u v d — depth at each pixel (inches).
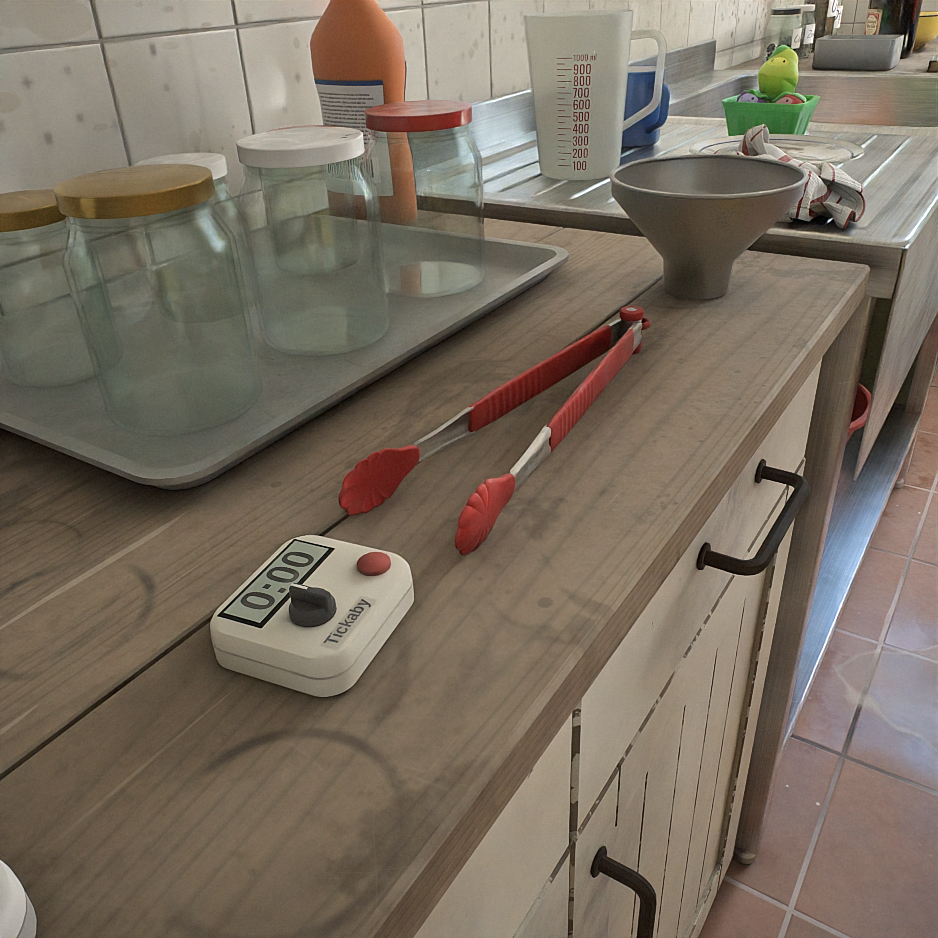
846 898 44.97
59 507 17.15
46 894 9.83
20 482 18.09
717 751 32.66
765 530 27.98
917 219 30.52
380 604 12.89
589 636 13.23
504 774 11.46
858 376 32.17
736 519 23.63
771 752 42.02
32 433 18.33
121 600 14.46
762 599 32.34
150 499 17.25
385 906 9.57
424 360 22.71
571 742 16.53
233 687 12.56
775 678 39.80
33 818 10.74
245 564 15.19
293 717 12.00
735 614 27.21
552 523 15.84
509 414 19.76
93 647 13.47
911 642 61.18
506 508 16.35
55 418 20.53
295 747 11.53
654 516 15.88
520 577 14.49
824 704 56.55
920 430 87.64
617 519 15.86
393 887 9.71
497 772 11.22
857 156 38.07
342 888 9.72
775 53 44.98
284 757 11.39
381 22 30.46
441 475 17.53
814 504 34.66
